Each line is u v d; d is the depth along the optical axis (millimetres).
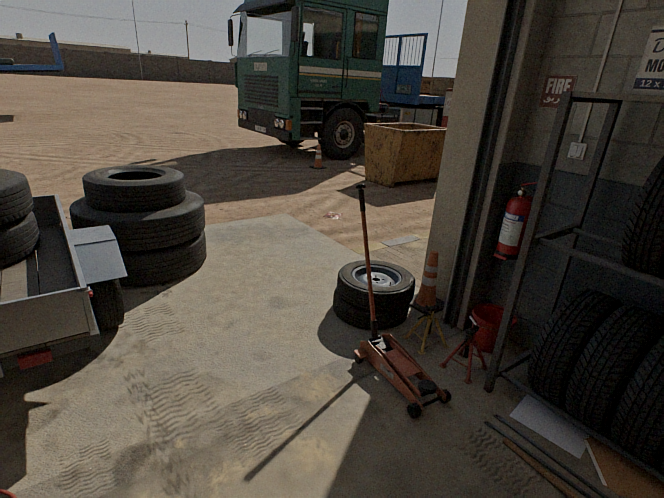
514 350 2718
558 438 2035
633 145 2039
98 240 2418
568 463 1908
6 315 1648
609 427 1910
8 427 1913
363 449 1914
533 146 2450
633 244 1599
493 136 2392
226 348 2560
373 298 2481
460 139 2861
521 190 2435
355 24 7982
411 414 2108
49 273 2361
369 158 7036
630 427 1694
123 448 1844
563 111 1715
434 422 2093
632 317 1830
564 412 2054
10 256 2390
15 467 1727
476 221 2609
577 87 2196
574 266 2385
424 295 3132
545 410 2203
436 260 3040
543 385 2005
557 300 2422
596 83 2110
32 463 1749
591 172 2120
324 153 8829
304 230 4639
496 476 1821
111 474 1723
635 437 1693
